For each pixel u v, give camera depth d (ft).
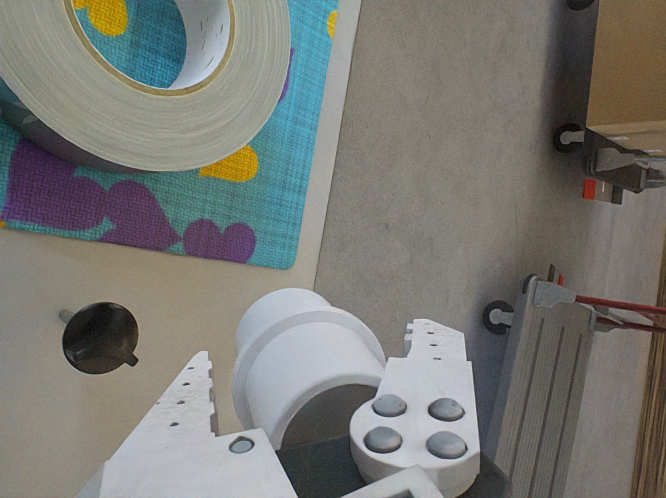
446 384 0.327
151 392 0.920
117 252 0.863
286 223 1.079
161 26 0.877
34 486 0.806
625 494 10.304
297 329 0.498
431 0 5.351
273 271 1.075
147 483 0.269
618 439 9.826
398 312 5.365
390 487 0.181
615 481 9.883
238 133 0.824
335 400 0.574
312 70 1.095
